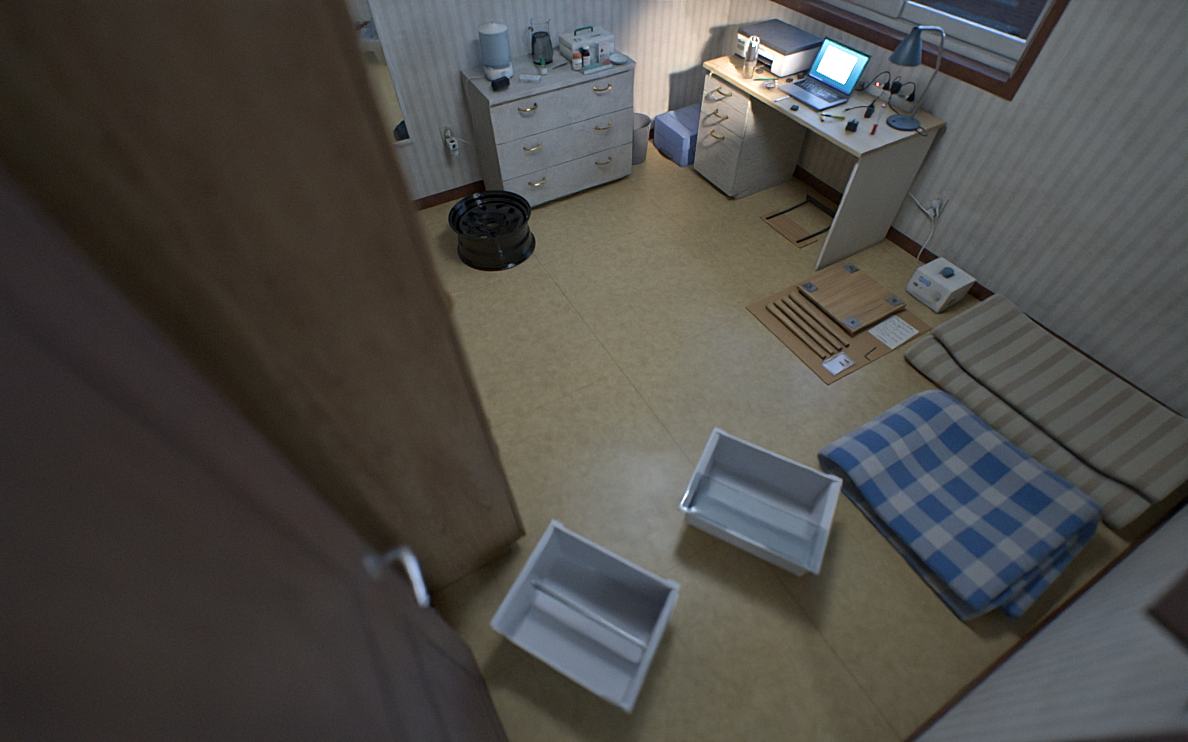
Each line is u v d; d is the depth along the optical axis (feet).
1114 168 6.846
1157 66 6.149
